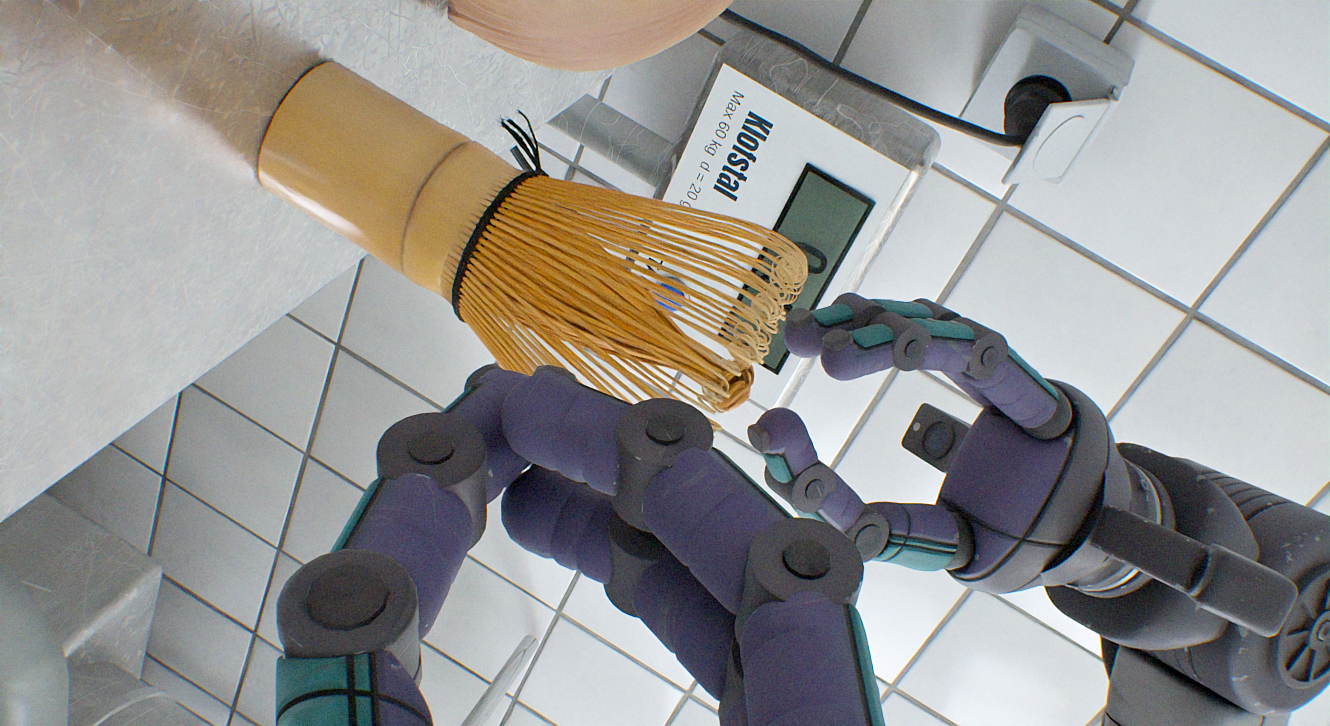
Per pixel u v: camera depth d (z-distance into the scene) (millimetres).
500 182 246
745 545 130
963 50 889
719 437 1126
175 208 233
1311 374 907
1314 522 362
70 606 1225
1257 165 855
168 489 1448
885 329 285
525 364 265
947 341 291
